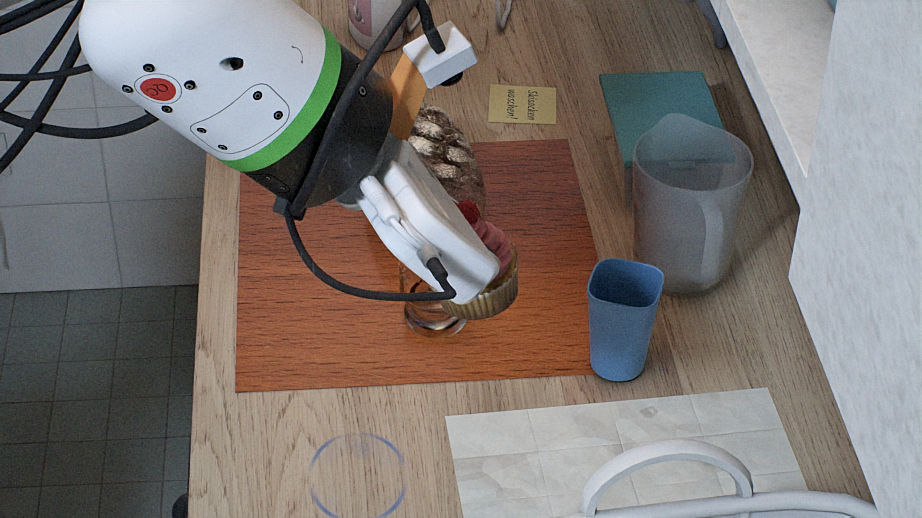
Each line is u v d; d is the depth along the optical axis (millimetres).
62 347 2806
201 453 1365
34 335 2829
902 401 549
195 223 2859
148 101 903
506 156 1719
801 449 1380
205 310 1513
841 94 601
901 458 552
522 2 1985
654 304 1376
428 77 987
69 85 2653
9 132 2699
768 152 1737
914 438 538
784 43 812
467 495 1333
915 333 534
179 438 2636
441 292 917
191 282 2942
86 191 2792
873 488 583
